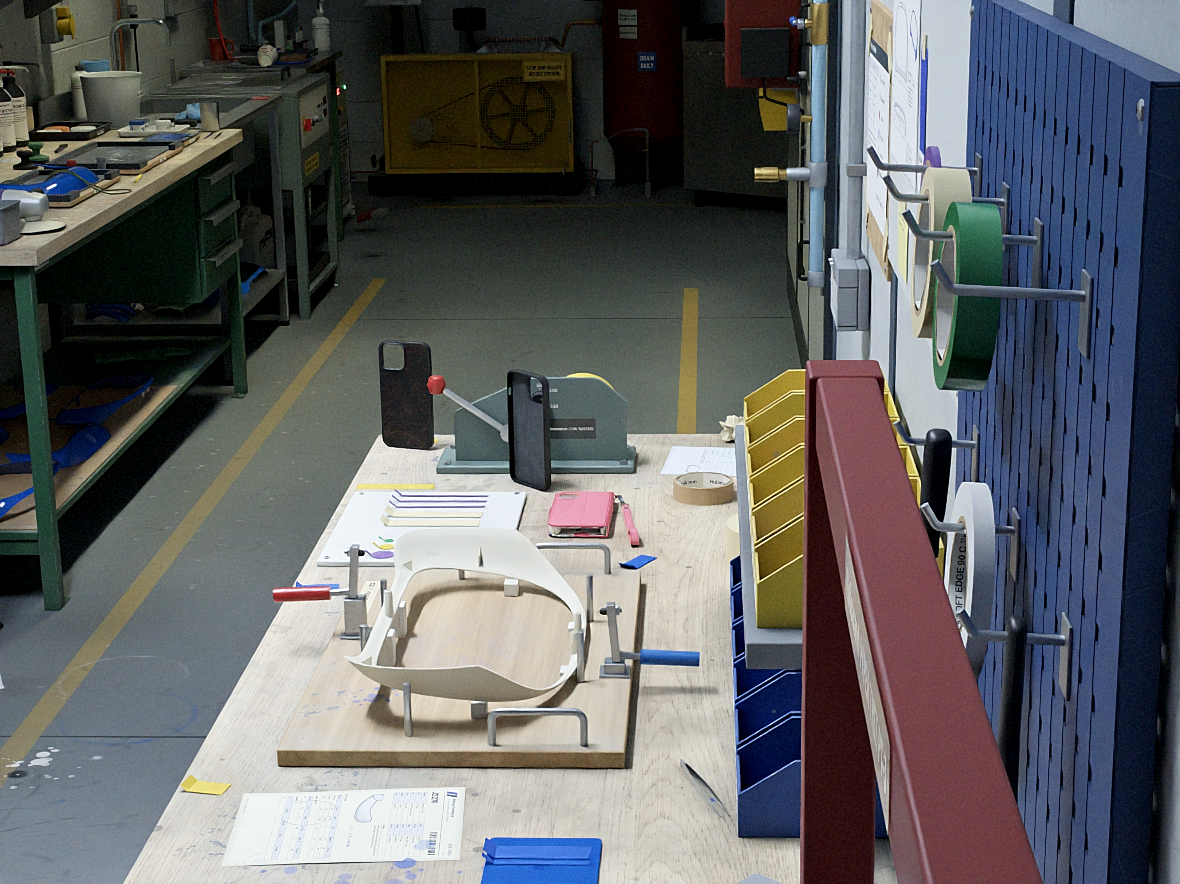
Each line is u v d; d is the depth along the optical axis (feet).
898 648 1.778
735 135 34.915
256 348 25.867
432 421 10.271
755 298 28.299
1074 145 3.624
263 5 35.576
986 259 3.862
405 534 8.111
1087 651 3.506
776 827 6.163
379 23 38.523
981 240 3.879
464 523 9.053
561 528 9.015
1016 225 4.298
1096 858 3.434
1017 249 4.284
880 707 1.700
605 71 37.223
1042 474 3.969
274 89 26.878
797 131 11.083
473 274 30.286
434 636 7.657
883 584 1.935
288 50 31.213
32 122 23.059
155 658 15.787
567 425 9.898
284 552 18.166
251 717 7.111
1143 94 3.055
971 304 3.856
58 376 21.791
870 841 2.887
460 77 37.099
